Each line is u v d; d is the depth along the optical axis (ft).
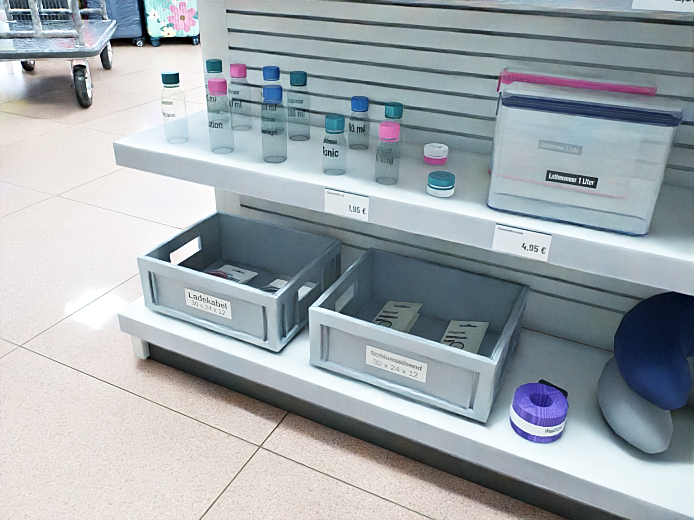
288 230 3.884
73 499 2.972
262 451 3.272
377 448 3.307
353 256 3.985
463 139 3.298
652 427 2.634
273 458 3.230
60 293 4.656
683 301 2.751
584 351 3.430
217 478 3.104
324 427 3.441
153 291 3.589
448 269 3.462
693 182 2.870
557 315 3.492
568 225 2.471
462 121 3.257
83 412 3.510
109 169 7.102
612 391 2.796
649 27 2.684
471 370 2.765
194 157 3.130
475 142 3.274
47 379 3.762
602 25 2.764
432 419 2.921
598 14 2.753
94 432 3.372
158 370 3.860
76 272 4.947
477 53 3.106
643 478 2.624
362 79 3.417
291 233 3.883
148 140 3.370
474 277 3.407
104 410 3.528
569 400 3.061
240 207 4.255
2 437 3.325
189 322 3.609
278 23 3.507
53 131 8.400
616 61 2.801
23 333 4.185
